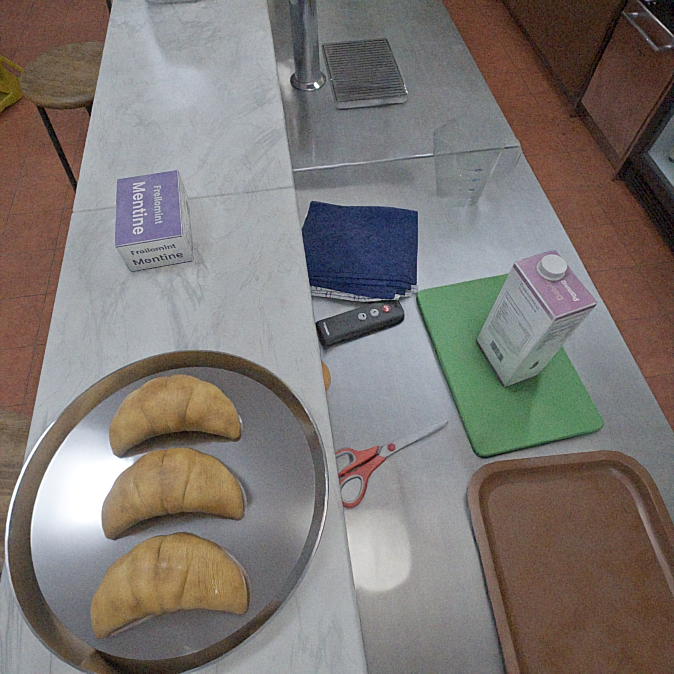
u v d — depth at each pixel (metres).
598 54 2.220
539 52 2.786
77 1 3.208
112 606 0.376
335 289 0.799
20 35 2.988
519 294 0.590
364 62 1.151
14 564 0.410
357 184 0.962
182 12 0.932
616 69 2.122
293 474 0.460
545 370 0.724
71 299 0.575
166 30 0.897
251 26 0.902
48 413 0.499
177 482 0.414
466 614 0.572
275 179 0.681
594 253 2.021
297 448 0.474
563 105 2.557
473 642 0.557
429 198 0.939
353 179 0.969
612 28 2.113
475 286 0.807
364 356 0.756
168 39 0.881
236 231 0.630
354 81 1.110
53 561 0.423
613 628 0.560
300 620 0.400
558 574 0.590
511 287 0.602
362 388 0.728
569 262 0.851
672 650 0.548
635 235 2.071
